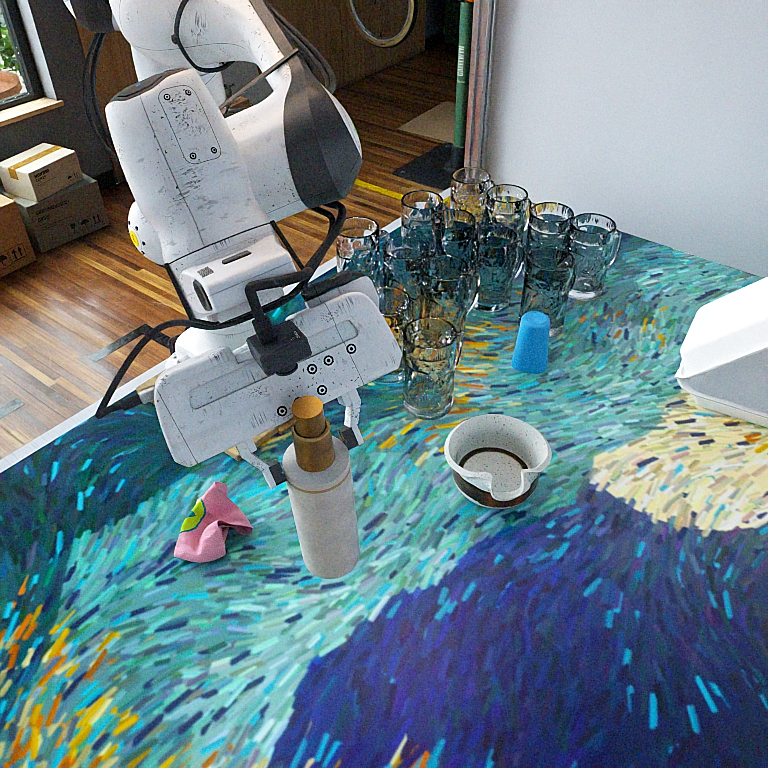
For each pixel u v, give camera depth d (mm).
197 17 687
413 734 862
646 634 955
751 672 913
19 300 2985
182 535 1052
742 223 1555
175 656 941
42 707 894
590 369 1362
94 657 942
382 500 1132
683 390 1314
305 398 572
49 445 1233
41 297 2999
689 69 1468
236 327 1193
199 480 1169
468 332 1454
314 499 603
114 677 921
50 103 3345
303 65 639
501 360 1386
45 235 3243
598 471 1170
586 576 1023
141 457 1209
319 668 926
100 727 874
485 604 992
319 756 845
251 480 1167
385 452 1209
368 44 4859
